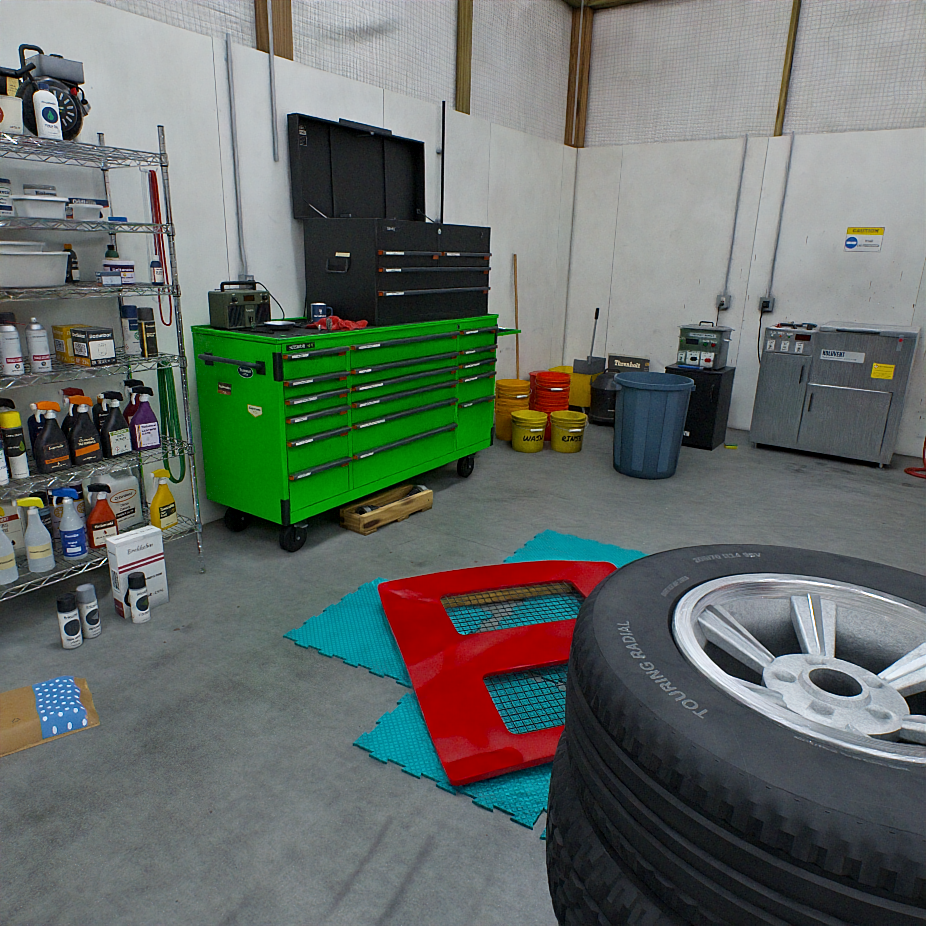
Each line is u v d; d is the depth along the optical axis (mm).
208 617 2811
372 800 1905
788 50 5273
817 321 5567
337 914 1577
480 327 4307
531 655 2484
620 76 6105
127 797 1891
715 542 3695
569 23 6068
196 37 3165
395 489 4043
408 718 2226
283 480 3187
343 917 1570
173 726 2173
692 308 6096
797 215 5475
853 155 5178
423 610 2759
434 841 1779
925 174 4963
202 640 2648
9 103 2218
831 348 5038
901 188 5060
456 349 4134
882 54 5035
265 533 3645
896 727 770
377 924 1556
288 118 3620
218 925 1544
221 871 1677
